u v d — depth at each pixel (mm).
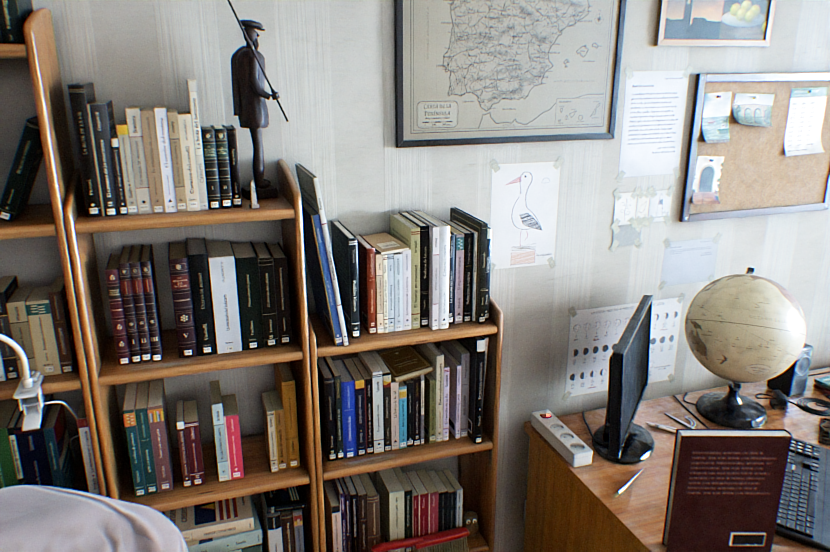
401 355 1849
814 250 2367
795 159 2211
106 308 1671
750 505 1433
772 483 1416
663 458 1822
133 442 1569
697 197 2118
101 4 1485
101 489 1525
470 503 2049
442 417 1823
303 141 1707
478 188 1895
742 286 1887
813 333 2484
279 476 1688
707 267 2236
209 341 1558
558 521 1886
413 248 1656
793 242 2326
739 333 1839
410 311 1701
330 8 1637
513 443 2190
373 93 1728
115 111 1553
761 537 1457
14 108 1489
